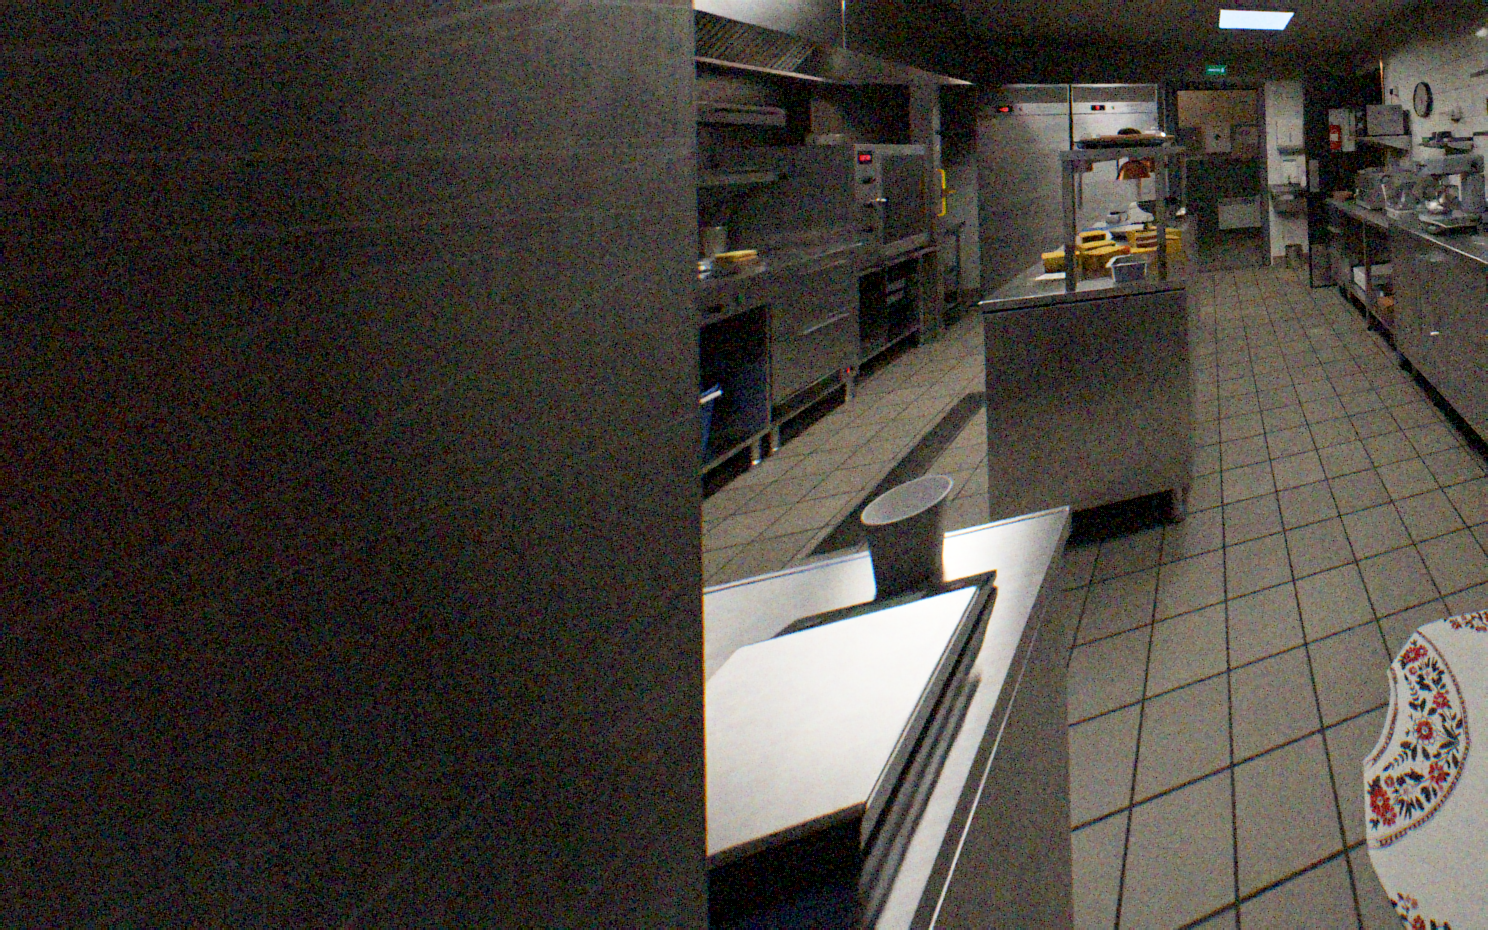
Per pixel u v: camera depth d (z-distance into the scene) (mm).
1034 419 1654
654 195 90
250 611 51
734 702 406
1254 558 1626
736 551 1742
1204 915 876
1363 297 3665
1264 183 5531
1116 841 974
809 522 1868
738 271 2214
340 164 57
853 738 378
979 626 506
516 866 70
